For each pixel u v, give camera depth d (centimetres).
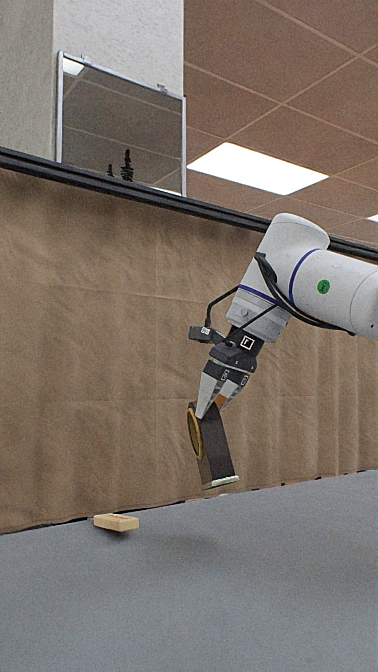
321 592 68.6
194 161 431.5
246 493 129.4
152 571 76.1
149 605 64.5
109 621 60.2
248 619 60.8
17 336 99.7
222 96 335.1
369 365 168.9
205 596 67.2
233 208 549.7
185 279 125.5
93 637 56.5
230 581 72.3
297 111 352.8
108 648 54.2
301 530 97.2
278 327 82.6
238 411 132.4
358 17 263.3
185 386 123.7
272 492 130.6
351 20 265.5
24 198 102.6
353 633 57.5
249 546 87.6
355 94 332.9
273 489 134.2
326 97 336.3
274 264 80.2
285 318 82.6
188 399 124.1
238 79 316.3
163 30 136.5
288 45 284.8
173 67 137.5
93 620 60.5
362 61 298.9
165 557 82.1
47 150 117.7
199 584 71.2
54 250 106.3
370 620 60.6
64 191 108.2
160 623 59.7
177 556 82.6
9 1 153.4
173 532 95.7
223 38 279.0
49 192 106.2
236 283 135.7
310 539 91.6
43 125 121.1
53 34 118.9
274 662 51.5
